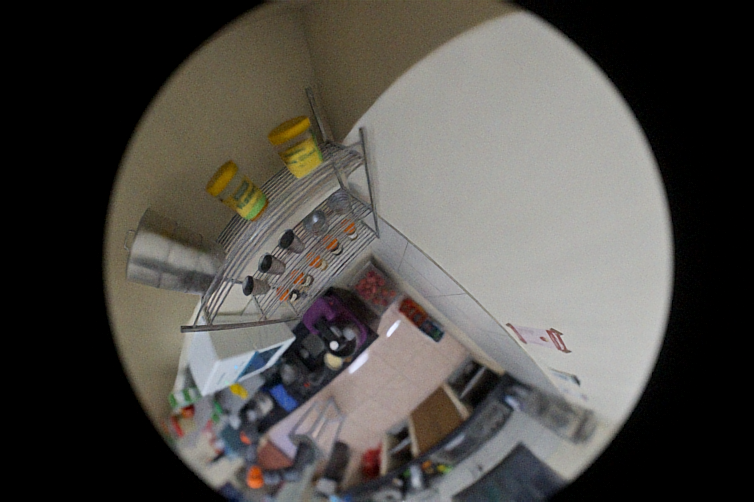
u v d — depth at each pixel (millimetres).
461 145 141
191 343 177
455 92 84
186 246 91
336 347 660
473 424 698
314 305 804
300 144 168
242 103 83
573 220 80
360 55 78
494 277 291
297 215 425
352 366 1616
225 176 106
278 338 525
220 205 182
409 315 1681
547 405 398
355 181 452
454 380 1501
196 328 110
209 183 99
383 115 172
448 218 281
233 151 138
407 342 1723
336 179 451
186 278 93
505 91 51
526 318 272
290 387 826
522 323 300
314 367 908
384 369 1610
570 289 122
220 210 188
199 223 150
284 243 358
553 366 248
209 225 177
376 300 1181
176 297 126
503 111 70
